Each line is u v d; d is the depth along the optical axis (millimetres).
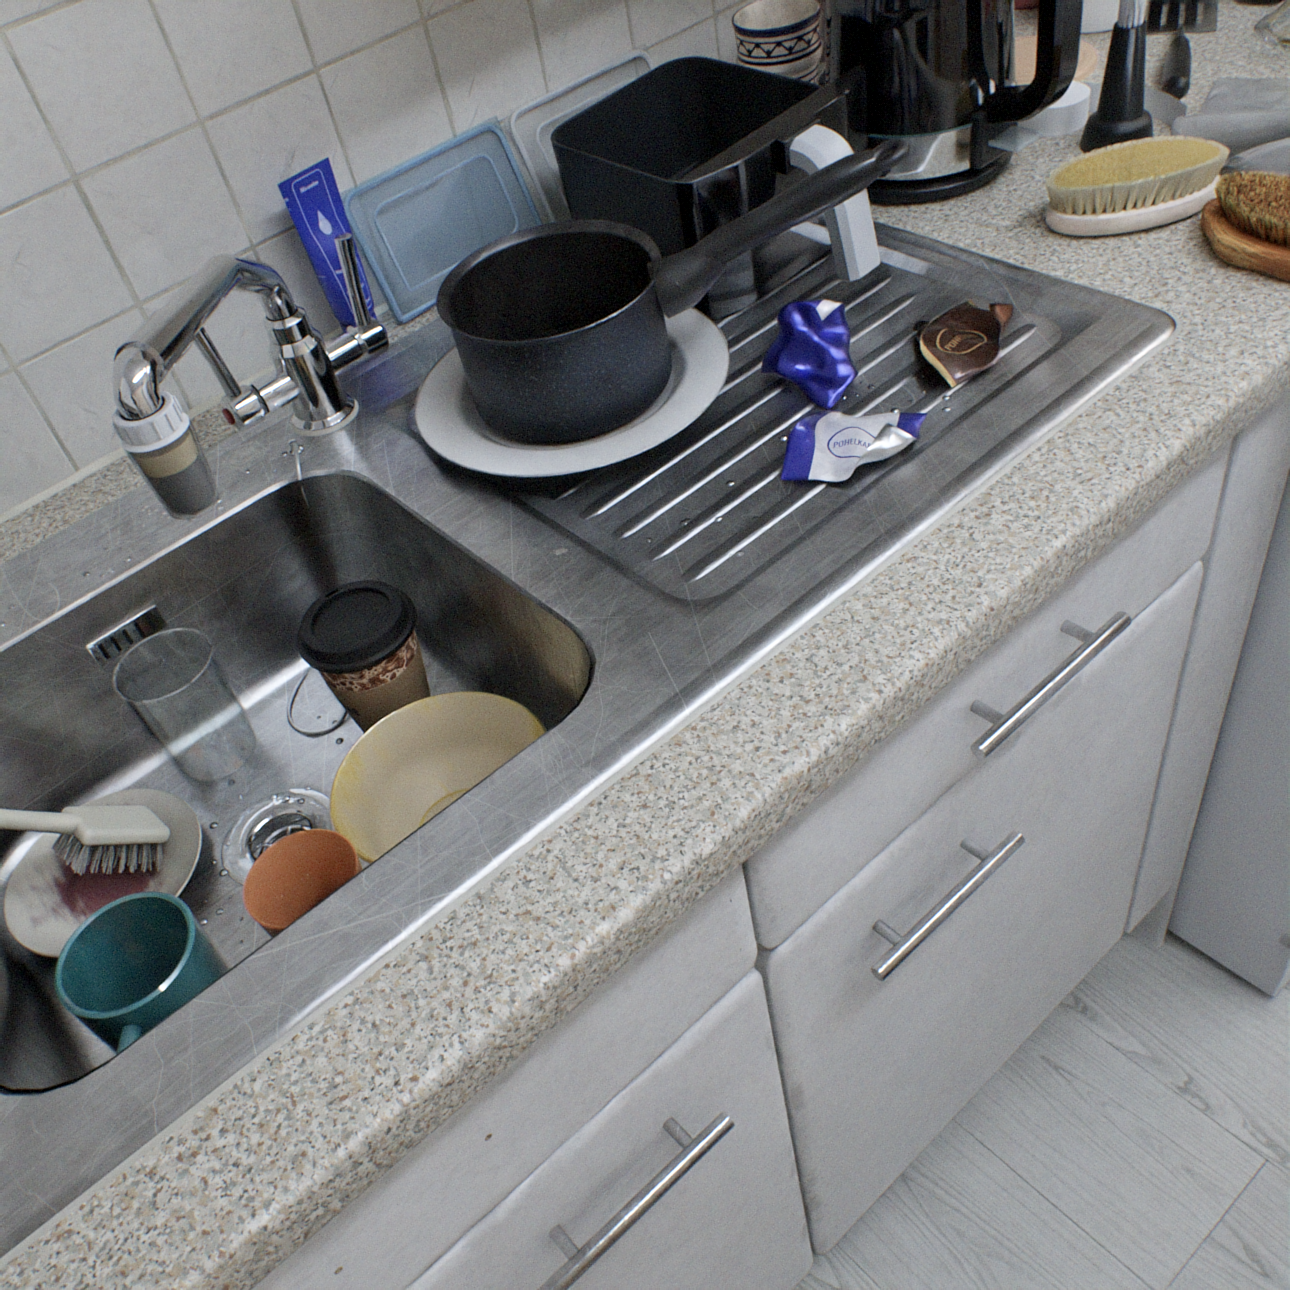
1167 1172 1311
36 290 882
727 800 631
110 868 818
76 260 890
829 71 1018
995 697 811
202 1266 510
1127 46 983
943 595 707
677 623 727
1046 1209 1306
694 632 719
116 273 913
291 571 942
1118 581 856
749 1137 893
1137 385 813
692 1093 791
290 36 915
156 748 927
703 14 1151
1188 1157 1318
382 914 616
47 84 826
